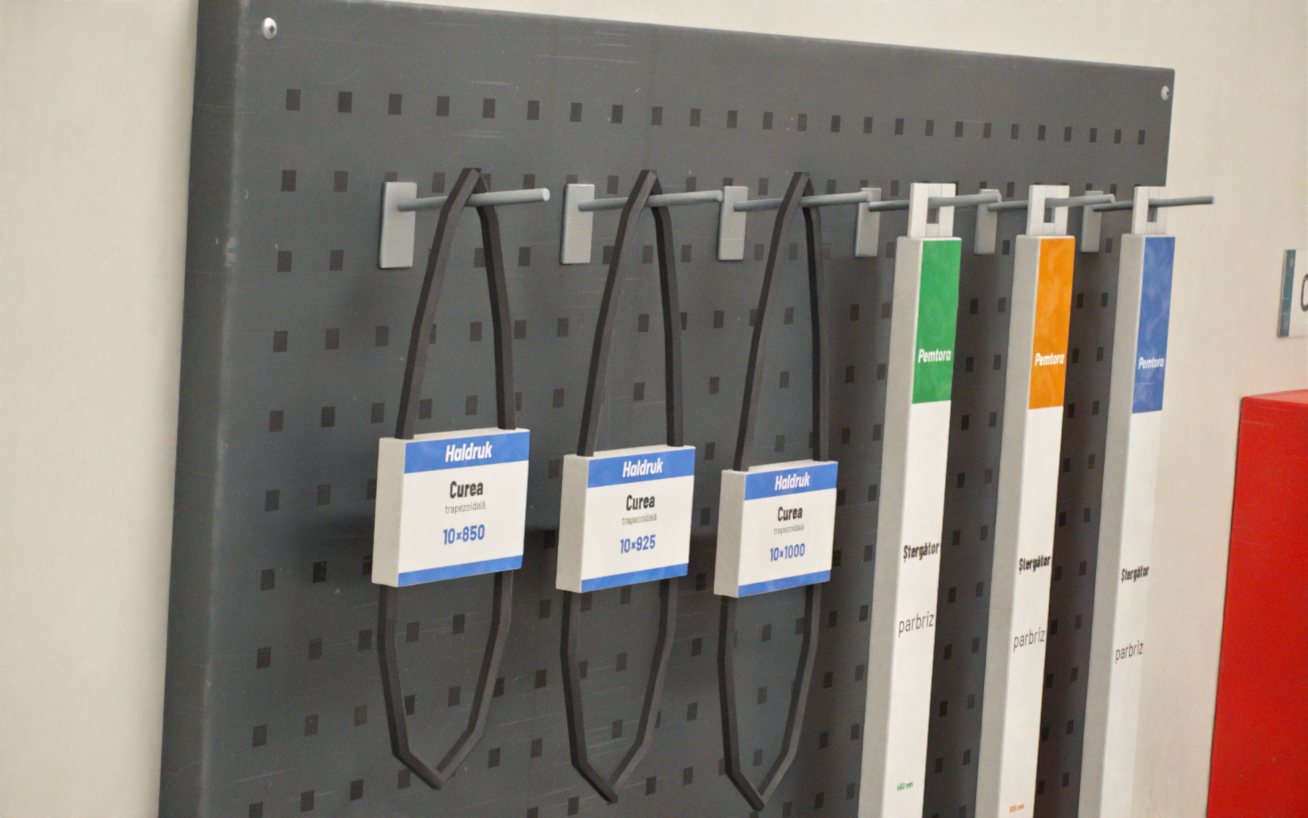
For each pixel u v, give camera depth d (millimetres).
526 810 1730
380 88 1557
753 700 1912
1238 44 2449
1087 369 2231
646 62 1742
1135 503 2191
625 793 1808
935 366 1936
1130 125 2243
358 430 1574
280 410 1523
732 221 1826
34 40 1404
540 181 1675
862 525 1996
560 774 1753
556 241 1692
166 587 1516
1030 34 2169
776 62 1851
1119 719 2208
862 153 1944
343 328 1555
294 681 1555
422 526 1538
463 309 1632
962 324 2073
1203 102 2409
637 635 1800
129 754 1508
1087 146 2192
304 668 1560
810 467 1831
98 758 1491
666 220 1688
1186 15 2367
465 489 1563
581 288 1716
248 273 1493
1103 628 2191
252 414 1507
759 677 1915
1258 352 2548
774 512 1804
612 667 1783
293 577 1545
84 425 1458
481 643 1678
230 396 1493
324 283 1539
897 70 1967
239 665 1520
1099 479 2267
